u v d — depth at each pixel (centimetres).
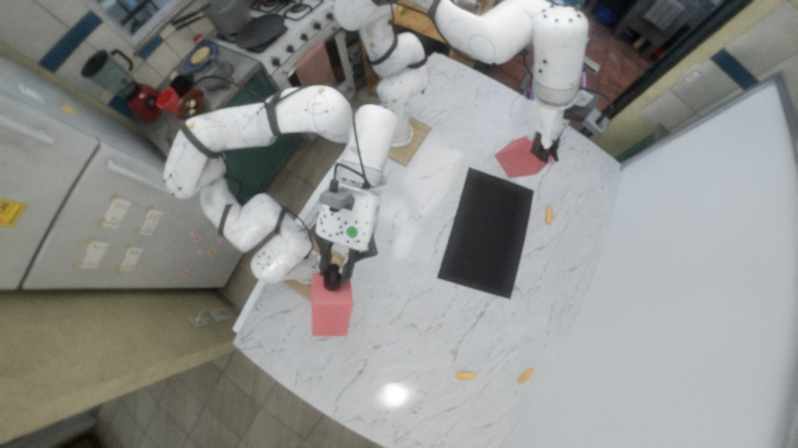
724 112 48.3
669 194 64.3
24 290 42.0
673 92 78.9
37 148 33.4
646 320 52.8
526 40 28.9
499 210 94.4
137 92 74.7
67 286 51.4
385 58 59.6
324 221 42.9
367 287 87.5
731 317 30.8
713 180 47.4
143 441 122.2
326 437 137.3
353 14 40.4
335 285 44.3
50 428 90.0
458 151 99.6
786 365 18.9
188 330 98.5
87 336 51.2
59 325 45.3
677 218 57.2
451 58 115.7
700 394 29.2
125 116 85.9
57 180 40.4
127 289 84.3
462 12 27.6
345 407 77.3
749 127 39.1
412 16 108.1
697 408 28.3
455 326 85.2
